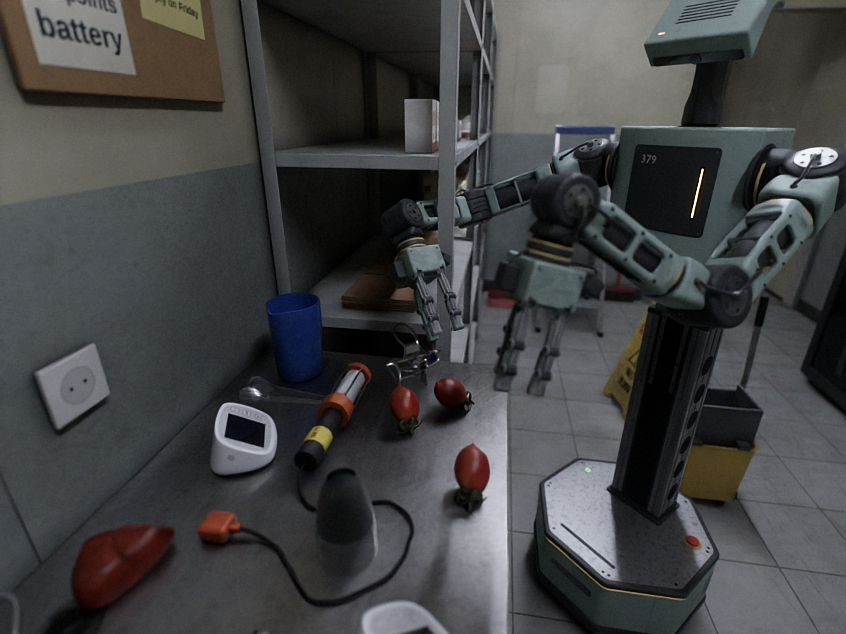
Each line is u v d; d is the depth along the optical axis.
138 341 0.719
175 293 0.795
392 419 0.864
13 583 0.549
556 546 1.320
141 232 0.710
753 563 1.538
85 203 0.611
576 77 3.257
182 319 0.817
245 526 0.635
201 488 0.700
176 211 0.784
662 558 1.260
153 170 0.726
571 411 2.333
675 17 0.878
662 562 1.249
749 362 1.690
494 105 3.410
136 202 0.697
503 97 3.380
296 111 1.207
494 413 0.884
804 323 3.375
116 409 0.685
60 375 0.578
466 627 0.511
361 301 1.200
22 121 0.525
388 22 1.193
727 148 0.849
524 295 0.578
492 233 3.777
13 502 0.544
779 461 2.000
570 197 0.564
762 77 4.313
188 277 0.826
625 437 1.399
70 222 0.592
